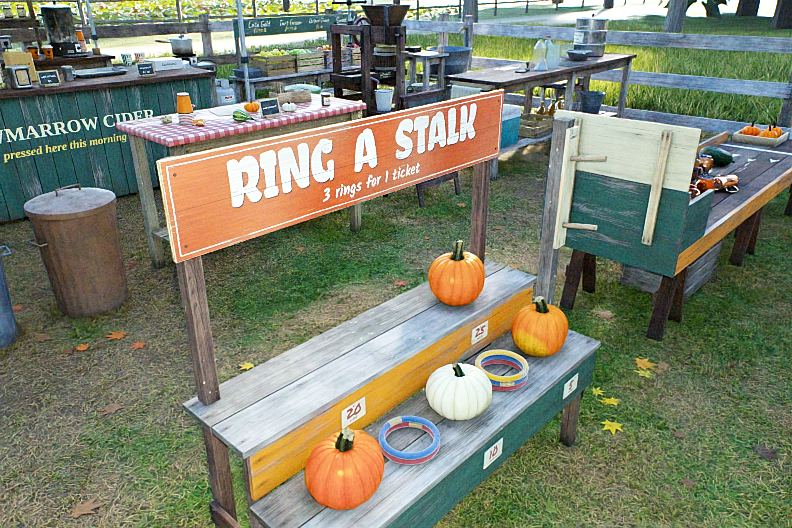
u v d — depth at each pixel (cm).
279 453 159.2
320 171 168.4
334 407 170.1
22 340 313.8
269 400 167.3
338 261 394.6
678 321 326.3
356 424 179.6
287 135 157.3
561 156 245.4
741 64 1059.3
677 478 226.1
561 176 247.5
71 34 656.7
